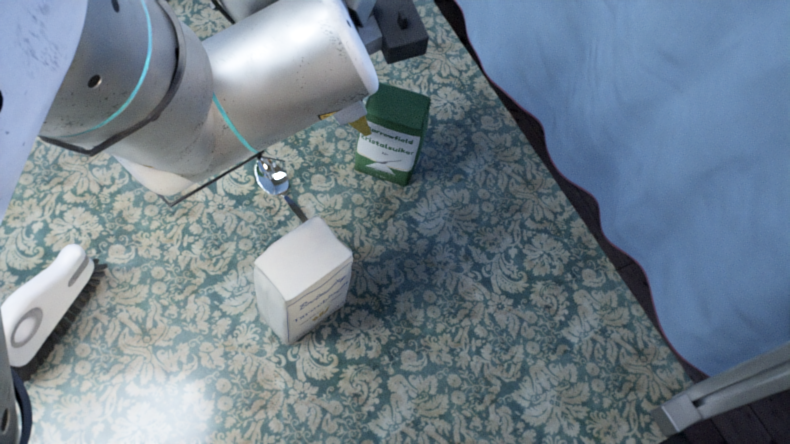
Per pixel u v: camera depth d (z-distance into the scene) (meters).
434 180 0.989
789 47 0.612
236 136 0.520
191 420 0.793
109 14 0.319
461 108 1.057
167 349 0.829
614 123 0.876
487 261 0.935
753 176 0.716
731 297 0.776
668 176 0.813
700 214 0.809
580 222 0.983
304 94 0.510
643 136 0.860
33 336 0.752
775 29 0.626
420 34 0.692
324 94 0.515
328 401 0.821
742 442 1.640
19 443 0.244
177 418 0.792
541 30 0.942
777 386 0.696
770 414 1.682
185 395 0.805
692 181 0.789
